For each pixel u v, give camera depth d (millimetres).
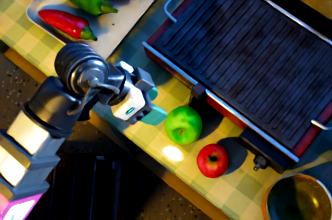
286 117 849
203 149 871
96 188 1510
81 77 664
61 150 1836
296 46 888
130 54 1000
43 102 676
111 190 1482
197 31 912
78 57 664
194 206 1735
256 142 850
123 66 771
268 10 920
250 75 876
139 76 748
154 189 1764
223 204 888
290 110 853
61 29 992
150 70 985
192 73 888
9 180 686
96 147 1831
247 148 885
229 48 900
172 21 935
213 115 945
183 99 960
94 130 1853
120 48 1005
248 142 853
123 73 740
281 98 861
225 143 925
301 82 865
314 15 974
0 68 1965
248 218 877
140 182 1776
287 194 873
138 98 736
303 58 883
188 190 1598
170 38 911
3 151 691
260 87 871
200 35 912
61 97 672
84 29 976
